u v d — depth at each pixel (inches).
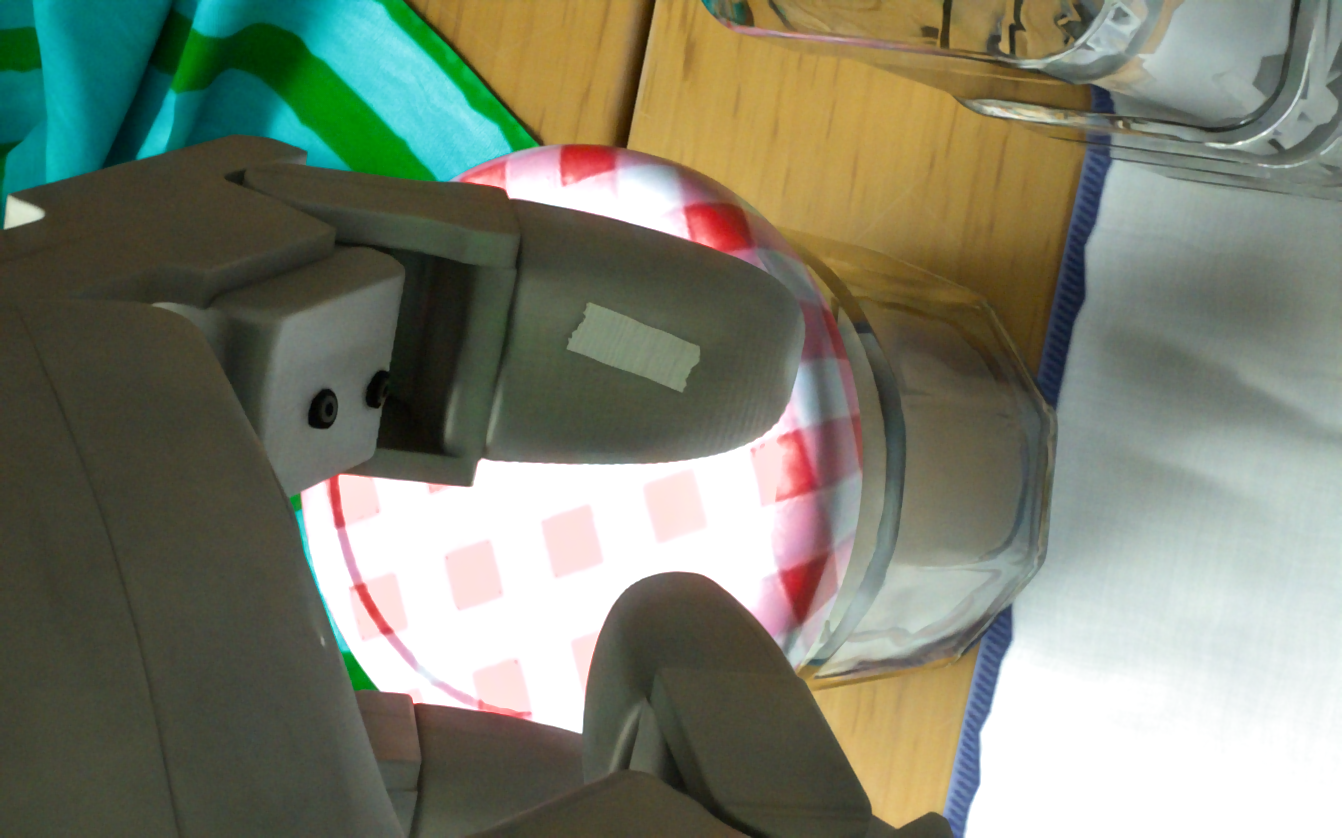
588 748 9.41
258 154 9.54
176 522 6.71
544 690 13.16
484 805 10.23
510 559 13.29
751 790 8.18
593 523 13.04
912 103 16.50
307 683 6.51
